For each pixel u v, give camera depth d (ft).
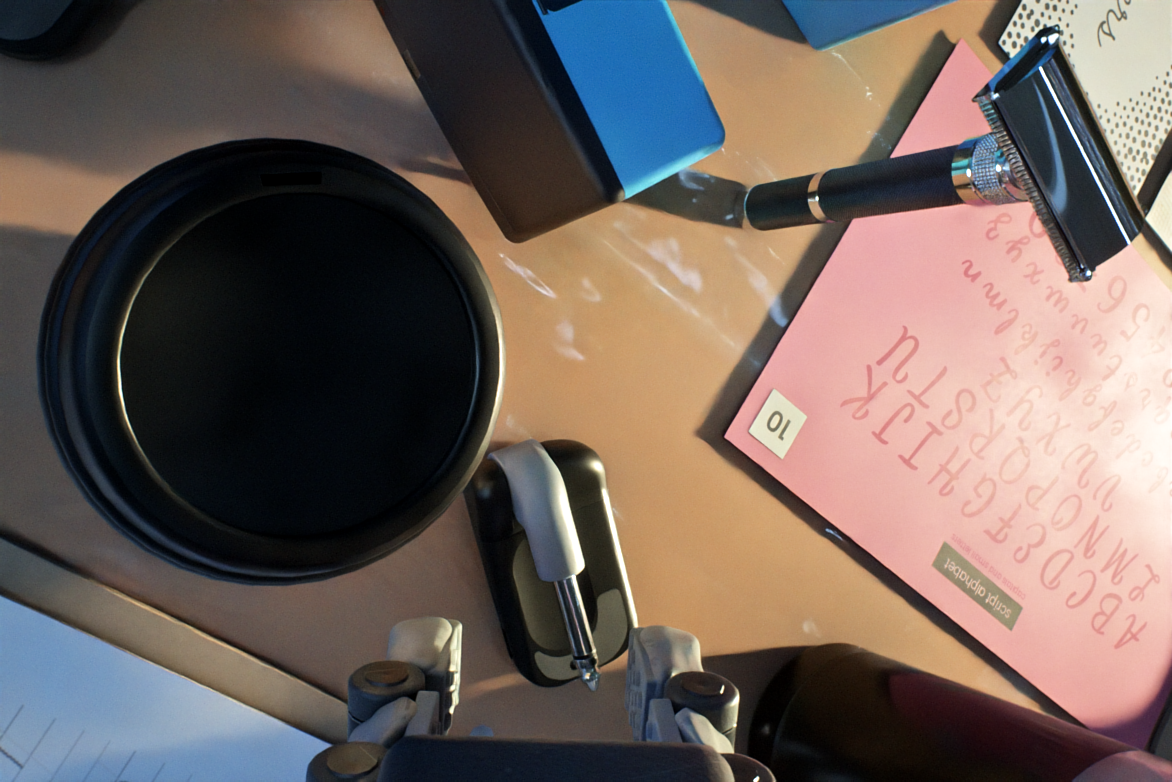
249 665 0.766
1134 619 1.265
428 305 0.467
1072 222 0.648
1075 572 1.208
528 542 0.837
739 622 0.989
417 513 0.468
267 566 0.440
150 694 0.727
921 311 1.070
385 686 0.535
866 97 1.025
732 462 0.974
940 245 1.077
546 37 0.620
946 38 1.071
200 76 0.737
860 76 1.020
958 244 1.089
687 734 0.512
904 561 1.079
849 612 1.053
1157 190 1.245
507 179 0.741
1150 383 1.253
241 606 0.771
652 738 0.530
